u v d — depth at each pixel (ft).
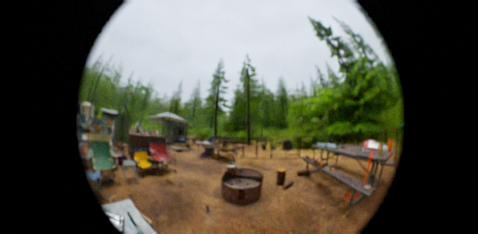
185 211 2.476
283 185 5.013
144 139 5.809
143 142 5.642
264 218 2.526
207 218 2.411
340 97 12.645
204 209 2.996
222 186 4.402
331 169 3.268
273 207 3.222
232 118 49.196
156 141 6.769
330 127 15.236
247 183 5.268
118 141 2.974
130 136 4.678
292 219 2.052
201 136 43.473
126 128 3.995
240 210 3.211
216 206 3.396
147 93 60.173
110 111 11.151
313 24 14.060
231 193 3.885
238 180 5.839
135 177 2.979
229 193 3.937
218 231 1.754
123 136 3.586
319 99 19.483
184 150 16.439
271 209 3.092
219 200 3.963
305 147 18.260
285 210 2.790
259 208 3.298
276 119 55.431
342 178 2.063
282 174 5.579
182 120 25.406
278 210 2.914
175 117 24.210
